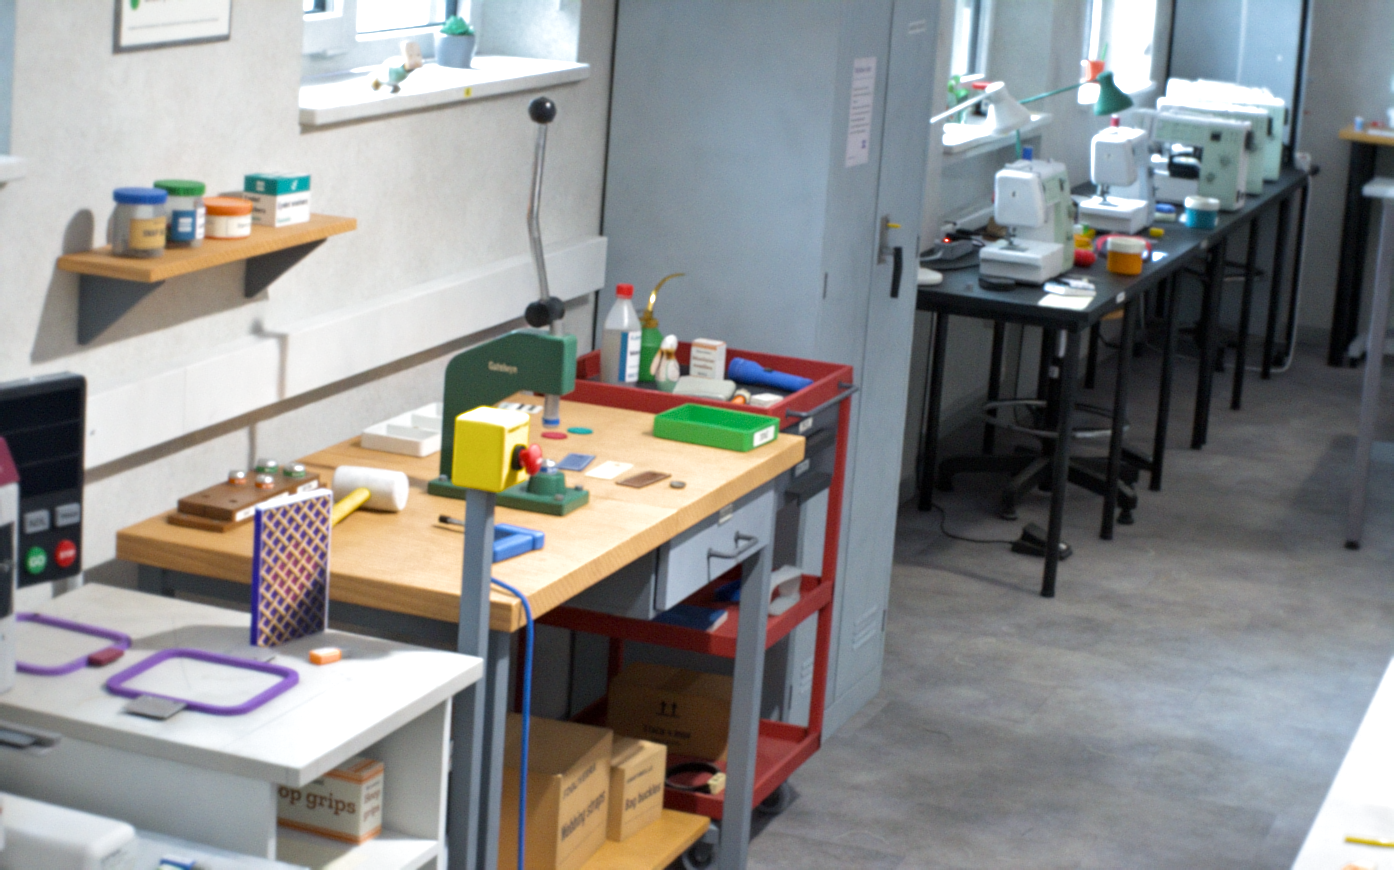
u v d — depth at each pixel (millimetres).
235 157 4196
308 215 4210
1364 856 2796
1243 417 9633
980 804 5632
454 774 3711
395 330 4692
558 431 4695
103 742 3276
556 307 4141
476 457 3591
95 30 3774
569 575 3863
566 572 3856
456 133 4918
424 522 4056
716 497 4400
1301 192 10727
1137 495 8374
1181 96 10059
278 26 4258
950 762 5874
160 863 3108
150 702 3339
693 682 5433
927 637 6764
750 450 4654
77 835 3004
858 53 5484
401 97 4626
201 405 4111
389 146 4679
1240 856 5428
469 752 3698
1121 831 5529
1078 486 8432
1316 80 10998
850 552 5915
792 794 5615
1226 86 10487
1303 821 5647
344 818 3649
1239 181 9122
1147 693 6441
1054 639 6822
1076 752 5992
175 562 3856
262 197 4136
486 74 5040
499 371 4165
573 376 4165
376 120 4619
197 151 4086
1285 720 6306
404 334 4727
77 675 3442
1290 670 6697
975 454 8247
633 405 4980
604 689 5767
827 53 5371
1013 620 6961
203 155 4105
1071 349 7047
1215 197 9099
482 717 3711
